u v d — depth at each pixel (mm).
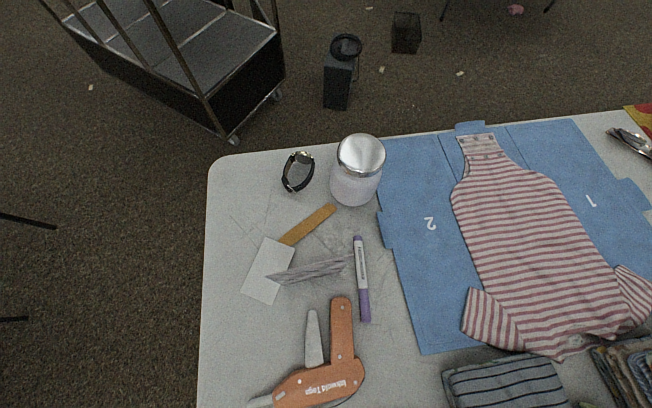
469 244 402
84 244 1154
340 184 375
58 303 1047
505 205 431
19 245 1150
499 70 1670
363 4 1984
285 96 1557
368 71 1657
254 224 424
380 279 388
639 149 496
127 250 1143
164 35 752
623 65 1699
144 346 984
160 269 1109
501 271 384
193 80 909
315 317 349
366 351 347
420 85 1605
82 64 1668
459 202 432
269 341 351
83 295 1061
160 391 923
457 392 296
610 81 1633
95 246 1150
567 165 472
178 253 1139
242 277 387
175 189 1277
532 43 1792
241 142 1405
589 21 1908
